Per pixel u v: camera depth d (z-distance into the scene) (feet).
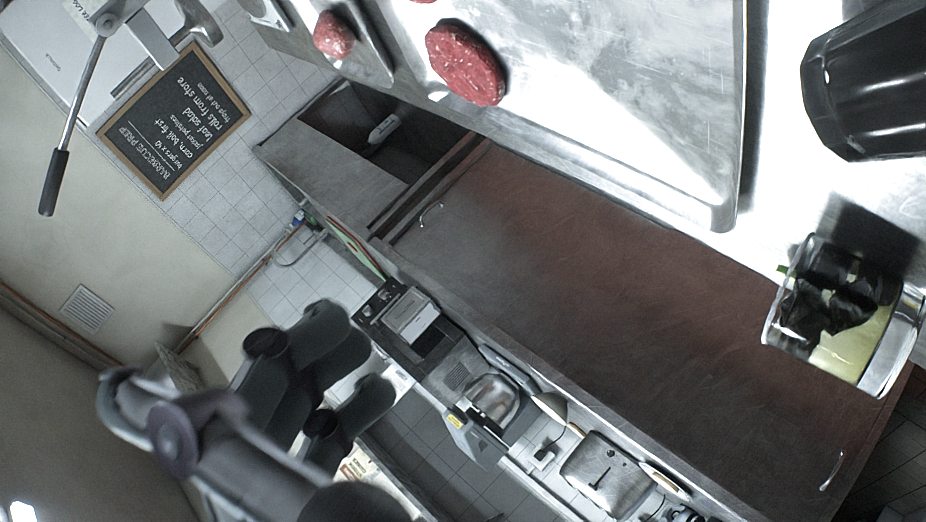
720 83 1.019
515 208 7.117
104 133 7.562
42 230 7.425
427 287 6.625
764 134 1.040
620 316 5.715
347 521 0.265
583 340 5.707
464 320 6.316
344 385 8.593
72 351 8.661
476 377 6.648
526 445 7.111
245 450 0.306
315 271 10.237
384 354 7.917
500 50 1.533
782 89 0.912
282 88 9.595
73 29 4.938
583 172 1.771
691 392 4.987
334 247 10.346
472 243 7.026
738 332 5.140
